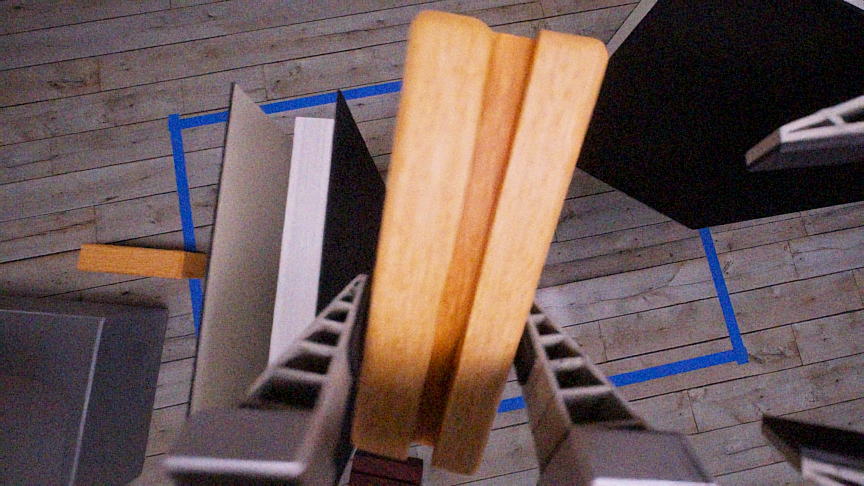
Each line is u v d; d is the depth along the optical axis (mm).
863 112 63
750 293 492
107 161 497
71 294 475
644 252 496
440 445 109
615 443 65
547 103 76
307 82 515
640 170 429
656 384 475
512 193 83
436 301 94
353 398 316
